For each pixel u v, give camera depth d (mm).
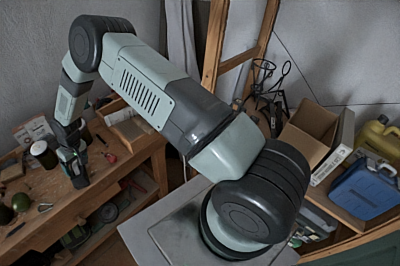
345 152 501
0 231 454
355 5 554
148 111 251
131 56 238
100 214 907
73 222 644
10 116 654
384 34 532
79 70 308
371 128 598
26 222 500
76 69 310
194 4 970
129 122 876
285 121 924
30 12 528
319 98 879
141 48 266
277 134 829
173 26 958
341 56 702
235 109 847
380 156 581
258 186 196
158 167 991
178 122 233
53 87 769
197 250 309
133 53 242
